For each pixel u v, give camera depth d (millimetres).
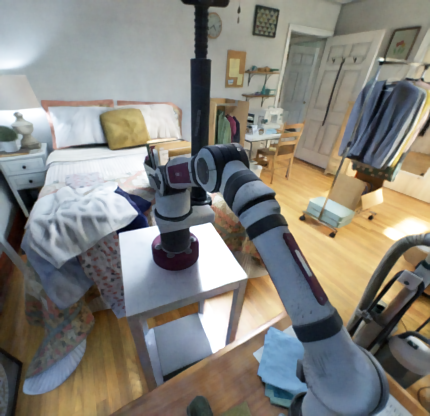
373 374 176
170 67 2598
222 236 1565
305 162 4329
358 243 2206
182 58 2612
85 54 2175
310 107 3989
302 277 215
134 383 1151
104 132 2166
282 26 3011
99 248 1059
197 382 471
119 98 2506
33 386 1125
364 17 3088
